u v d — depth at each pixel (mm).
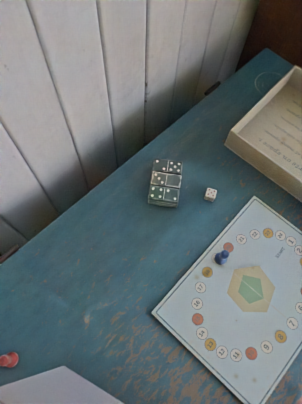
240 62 832
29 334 459
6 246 664
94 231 520
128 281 490
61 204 710
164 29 541
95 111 561
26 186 568
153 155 576
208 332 460
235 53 825
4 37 348
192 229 523
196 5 560
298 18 651
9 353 444
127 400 430
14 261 499
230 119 608
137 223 526
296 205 542
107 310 473
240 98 628
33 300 477
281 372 441
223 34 707
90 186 752
